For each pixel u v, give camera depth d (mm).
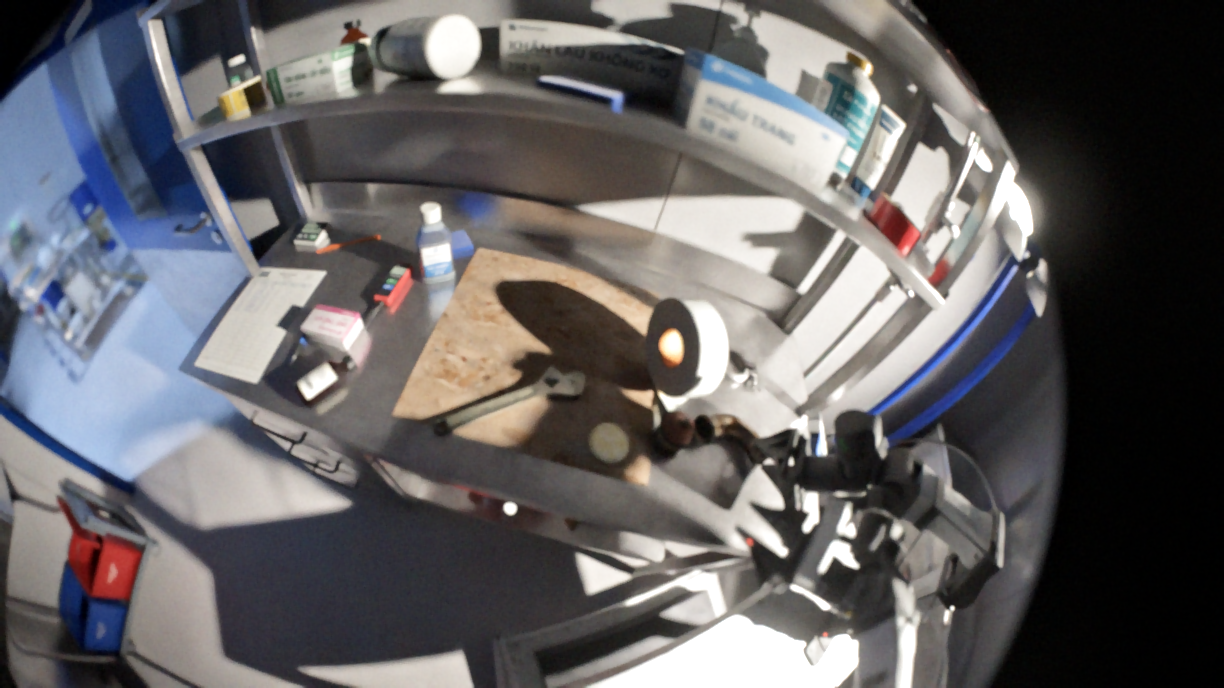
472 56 319
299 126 624
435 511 1352
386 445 527
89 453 1359
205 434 1478
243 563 1195
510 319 645
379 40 294
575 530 1129
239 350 616
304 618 1113
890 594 143
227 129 362
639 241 679
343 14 367
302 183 753
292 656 1027
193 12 257
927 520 183
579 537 1117
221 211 551
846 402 788
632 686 413
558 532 1126
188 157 415
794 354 631
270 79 312
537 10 339
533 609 1171
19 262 1633
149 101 365
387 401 564
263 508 1321
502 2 336
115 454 1378
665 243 658
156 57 198
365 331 634
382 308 661
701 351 444
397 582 1212
